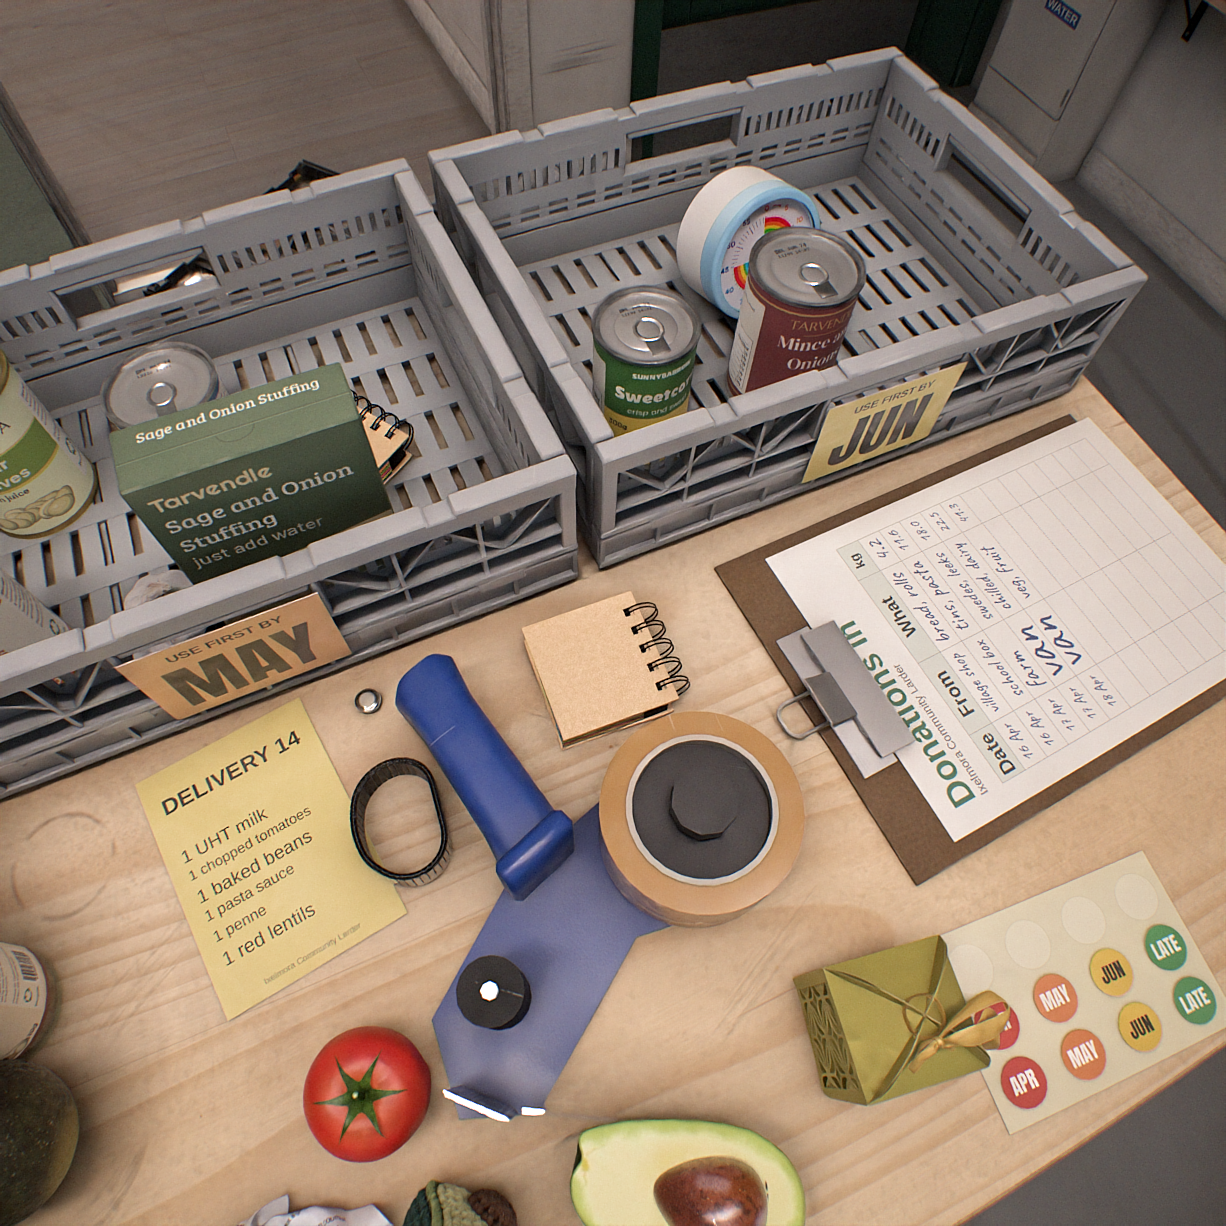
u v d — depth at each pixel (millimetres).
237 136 2157
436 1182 366
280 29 2421
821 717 503
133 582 523
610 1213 349
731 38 2169
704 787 414
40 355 551
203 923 439
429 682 460
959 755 493
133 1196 379
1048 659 524
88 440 579
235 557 438
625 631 504
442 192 568
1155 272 2002
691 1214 337
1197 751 501
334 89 2267
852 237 716
